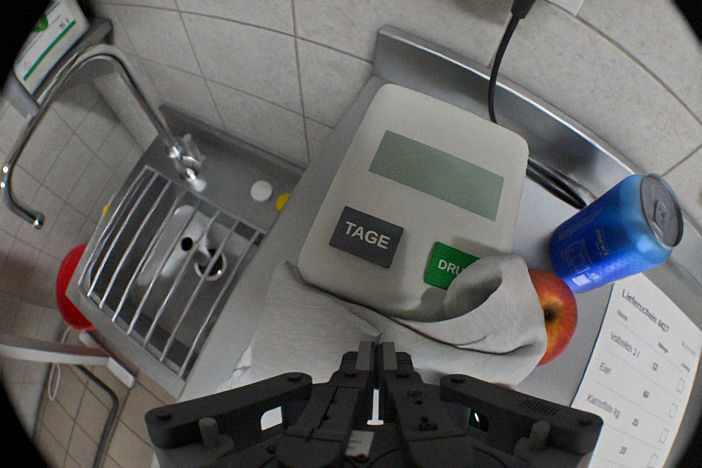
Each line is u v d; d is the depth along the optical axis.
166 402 0.985
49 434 0.835
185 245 0.709
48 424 0.851
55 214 0.839
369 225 0.178
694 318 0.268
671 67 0.150
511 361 0.168
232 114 0.573
